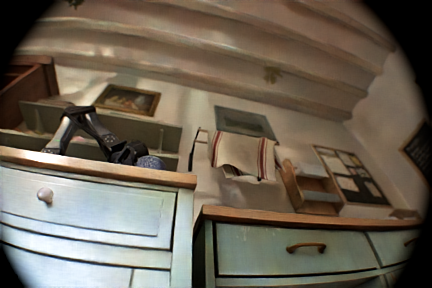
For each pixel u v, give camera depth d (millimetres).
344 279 499
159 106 1826
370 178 1810
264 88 2337
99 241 339
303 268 496
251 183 1371
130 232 362
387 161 1975
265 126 2024
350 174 1761
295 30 1885
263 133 1908
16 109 1129
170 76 2210
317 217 612
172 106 1882
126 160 575
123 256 331
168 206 428
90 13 1695
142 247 354
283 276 484
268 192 1347
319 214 1293
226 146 1051
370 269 545
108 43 1918
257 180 1409
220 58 2089
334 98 2443
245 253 494
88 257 313
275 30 1830
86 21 1692
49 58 1322
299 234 575
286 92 2384
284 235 561
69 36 1823
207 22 1835
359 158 2073
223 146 1050
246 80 2270
